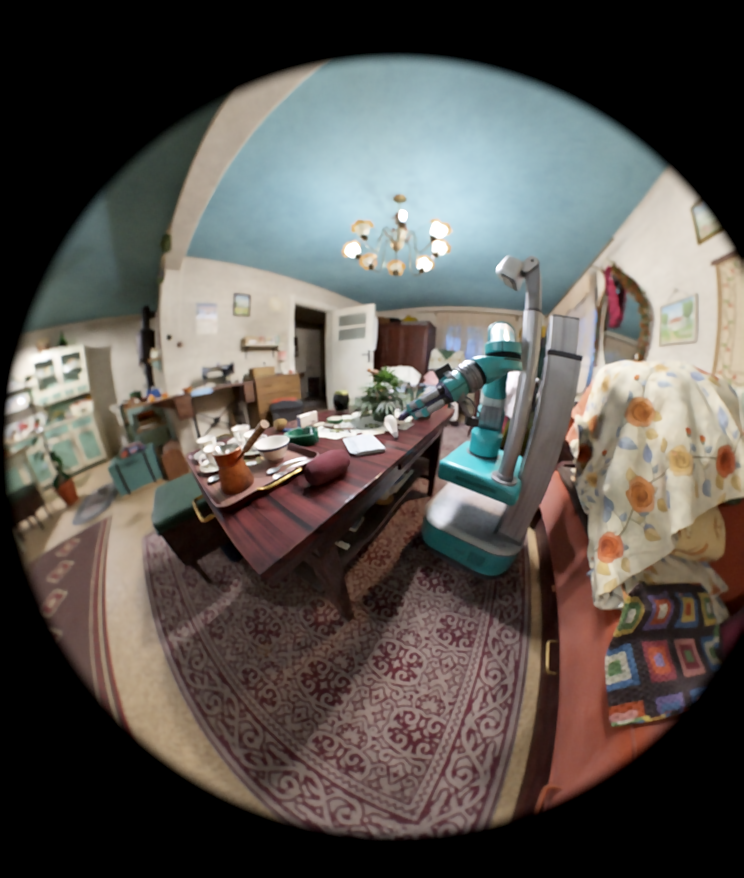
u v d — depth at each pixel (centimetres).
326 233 117.7
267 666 30.3
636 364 27.4
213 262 102.9
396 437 62.2
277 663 32.5
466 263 171.1
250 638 37.1
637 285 41.4
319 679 31.3
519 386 44.4
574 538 45.9
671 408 16.0
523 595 59.3
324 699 25.6
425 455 146.2
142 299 85.0
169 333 97.5
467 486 62.5
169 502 41.1
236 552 65.2
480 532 68.4
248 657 30.6
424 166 45.6
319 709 22.3
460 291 261.5
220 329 149.5
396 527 102.1
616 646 10.6
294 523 26.3
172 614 29.4
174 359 112.5
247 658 30.2
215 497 27.4
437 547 77.2
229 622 39.2
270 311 199.9
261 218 73.5
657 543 15.3
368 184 62.3
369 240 137.8
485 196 63.1
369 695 28.9
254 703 17.6
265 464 41.6
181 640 23.4
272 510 28.1
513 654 37.4
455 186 59.8
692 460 10.7
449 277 217.2
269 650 35.6
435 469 121.2
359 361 318.0
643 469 23.1
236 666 26.0
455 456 70.6
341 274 215.2
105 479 72.1
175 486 49.5
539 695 20.2
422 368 369.3
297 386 241.3
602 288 85.2
